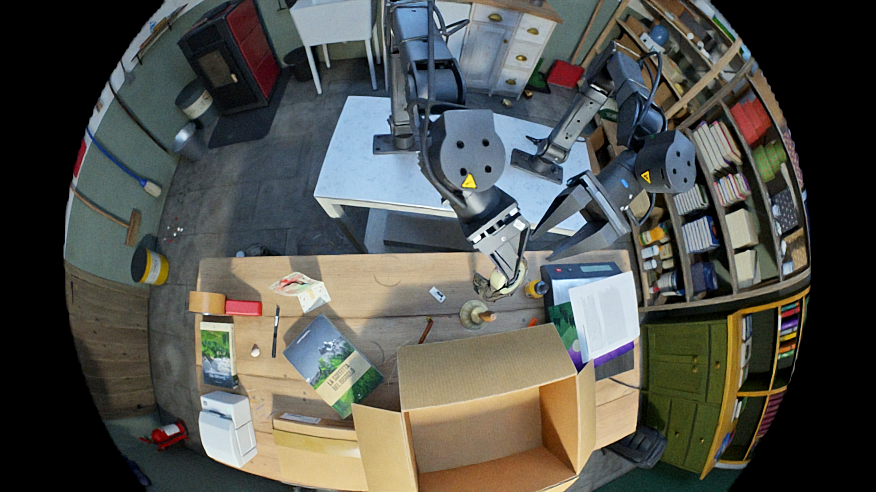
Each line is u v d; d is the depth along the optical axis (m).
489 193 0.284
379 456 0.420
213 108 1.564
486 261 0.699
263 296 0.605
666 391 1.214
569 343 0.596
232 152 1.586
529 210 0.710
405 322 0.636
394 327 0.629
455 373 0.469
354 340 0.610
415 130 0.262
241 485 0.882
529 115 1.966
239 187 1.526
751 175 0.759
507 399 0.608
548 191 0.735
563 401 0.500
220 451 0.372
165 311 1.223
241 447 0.421
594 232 0.283
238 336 0.567
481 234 0.301
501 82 1.803
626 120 0.268
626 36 1.334
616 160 0.282
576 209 0.281
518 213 0.285
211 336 0.530
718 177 0.979
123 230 0.921
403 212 1.344
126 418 0.526
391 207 0.702
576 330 0.607
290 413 0.537
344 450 0.483
